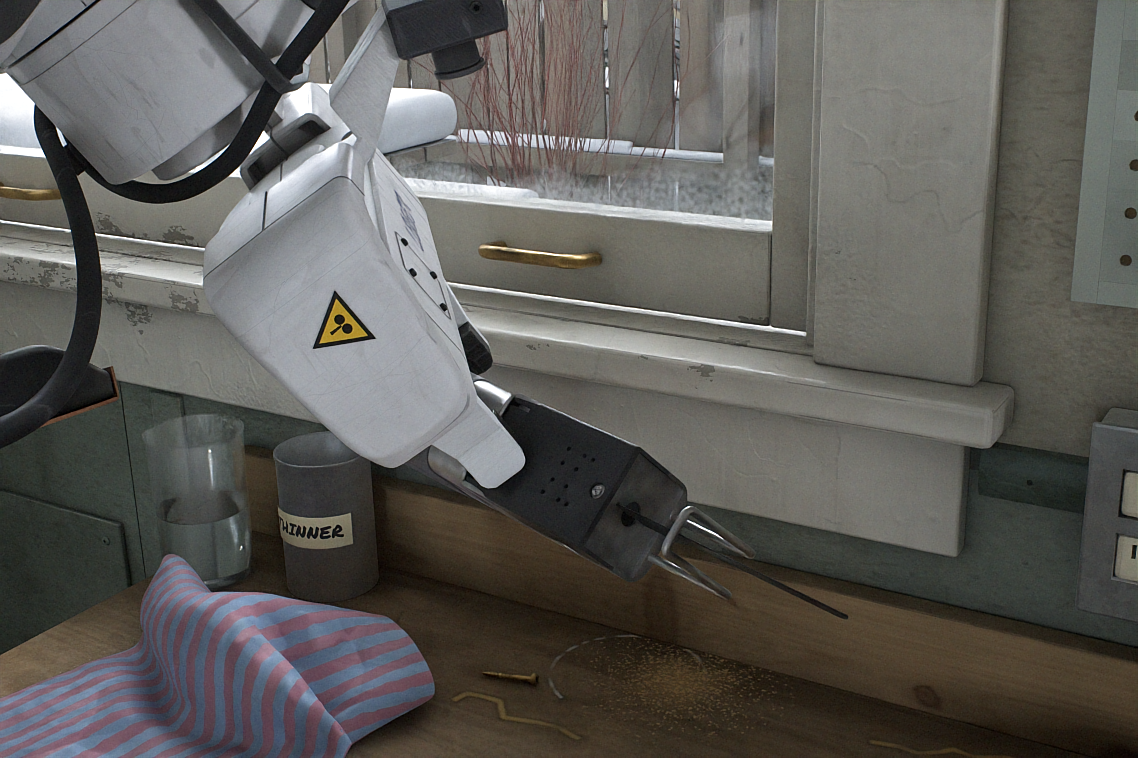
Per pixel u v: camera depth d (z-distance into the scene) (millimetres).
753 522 949
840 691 925
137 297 1132
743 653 958
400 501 1085
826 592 910
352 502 1045
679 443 941
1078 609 807
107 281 1145
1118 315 785
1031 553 852
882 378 842
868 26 792
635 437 958
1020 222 799
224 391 1159
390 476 1112
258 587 1087
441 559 1080
